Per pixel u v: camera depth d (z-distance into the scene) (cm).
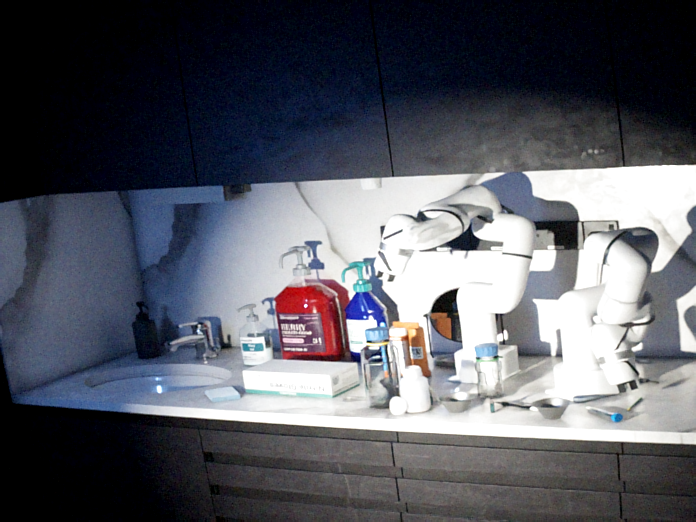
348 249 329.8
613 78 250.3
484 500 261.0
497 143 265.7
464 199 282.4
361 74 276.5
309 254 335.7
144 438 300.9
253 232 342.3
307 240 334.9
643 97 248.4
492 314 289.8
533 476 257.8
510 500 258.1
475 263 313.8
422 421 261.1
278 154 291.5
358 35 274.4
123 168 313.6
